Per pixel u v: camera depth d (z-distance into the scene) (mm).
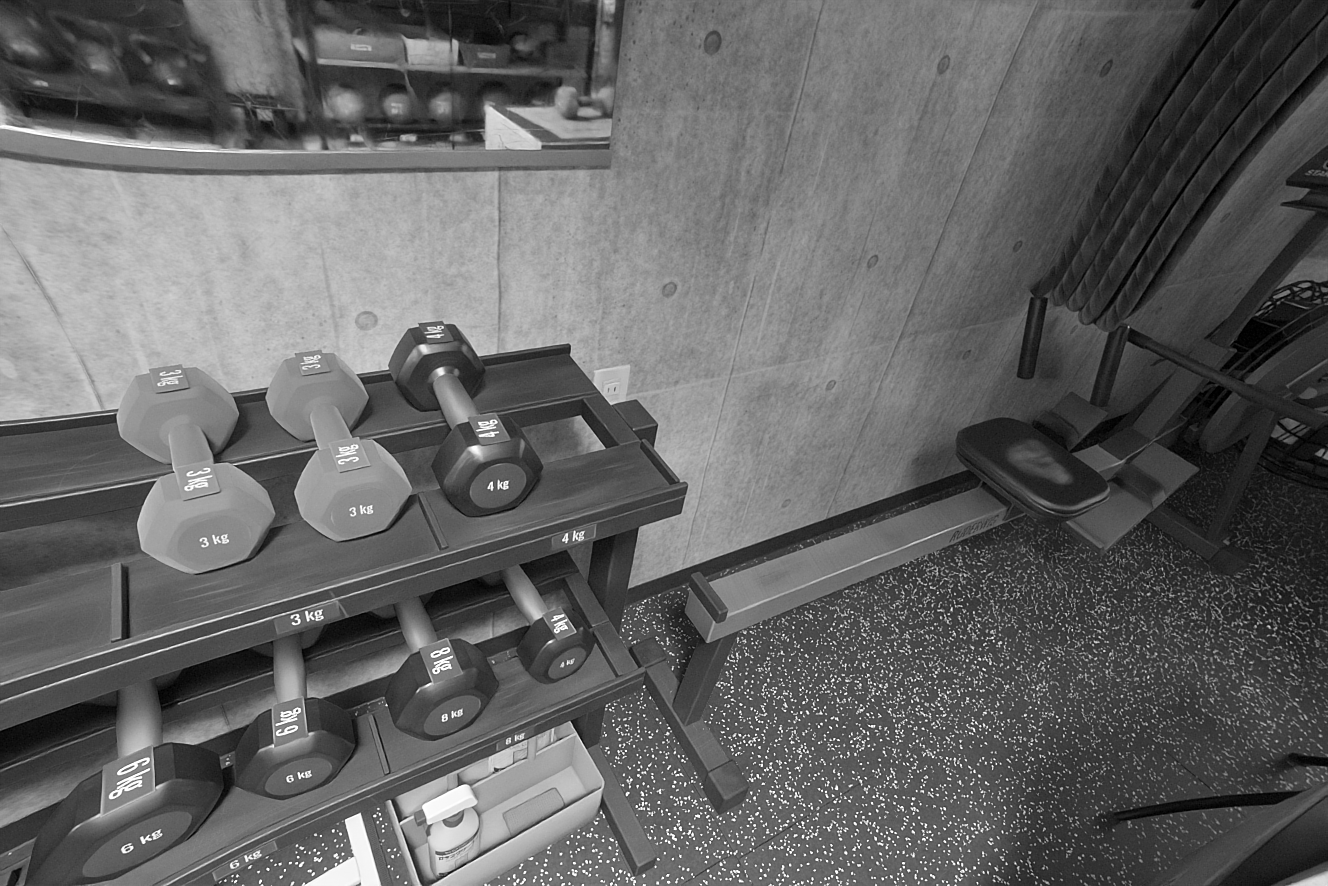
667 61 934
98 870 699
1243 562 2071
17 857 1154
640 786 1335
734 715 1484
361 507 628
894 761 1460
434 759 840
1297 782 1607
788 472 1693
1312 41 1313
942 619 1791
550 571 1109
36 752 814
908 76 1162
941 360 1750
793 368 1462
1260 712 1731
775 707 1515
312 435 741
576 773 1327
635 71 919
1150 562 2102
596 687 949
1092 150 1554
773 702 1524
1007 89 1301
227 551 592
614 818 1234
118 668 540
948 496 2201
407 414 816
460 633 1409
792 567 1290
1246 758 1623
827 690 1570
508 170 909
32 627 551
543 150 910
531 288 1028
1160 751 1589
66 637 546
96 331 783
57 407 810
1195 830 1466
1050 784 1476
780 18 982
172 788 700
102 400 825
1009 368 1965
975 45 1198
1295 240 1573
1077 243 1635
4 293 736
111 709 848
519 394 883
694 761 1363
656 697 1454
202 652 570
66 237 728
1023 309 1811
